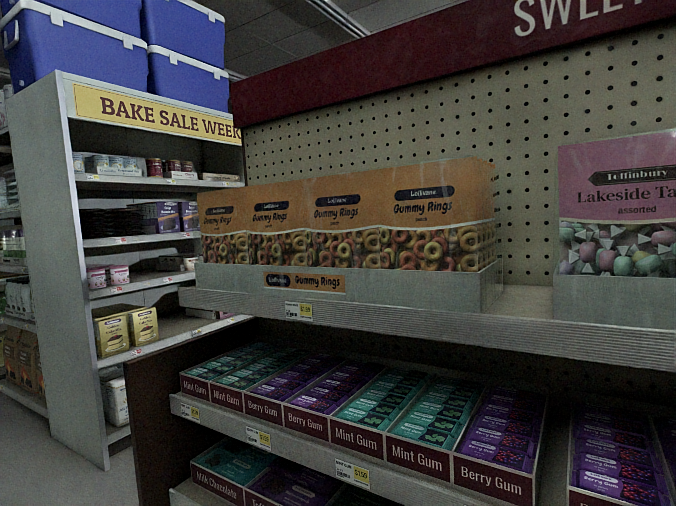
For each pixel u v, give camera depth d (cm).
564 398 57.0
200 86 252.4
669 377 50.0
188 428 74.8
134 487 171.0
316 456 52.5
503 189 58.4
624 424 46.3
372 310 49.6
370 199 50.6
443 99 61.8
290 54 574.4
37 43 177.8
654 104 47.8
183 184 231.7
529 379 59.4
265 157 84.1
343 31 513.2
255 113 82.4
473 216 43.6
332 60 70.6
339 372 67.1
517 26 53.7
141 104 197.2
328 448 51.8
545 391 55.0
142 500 67.2
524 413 50.0
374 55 65.9
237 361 74.6
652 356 34.2
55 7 183.9
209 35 258.0
